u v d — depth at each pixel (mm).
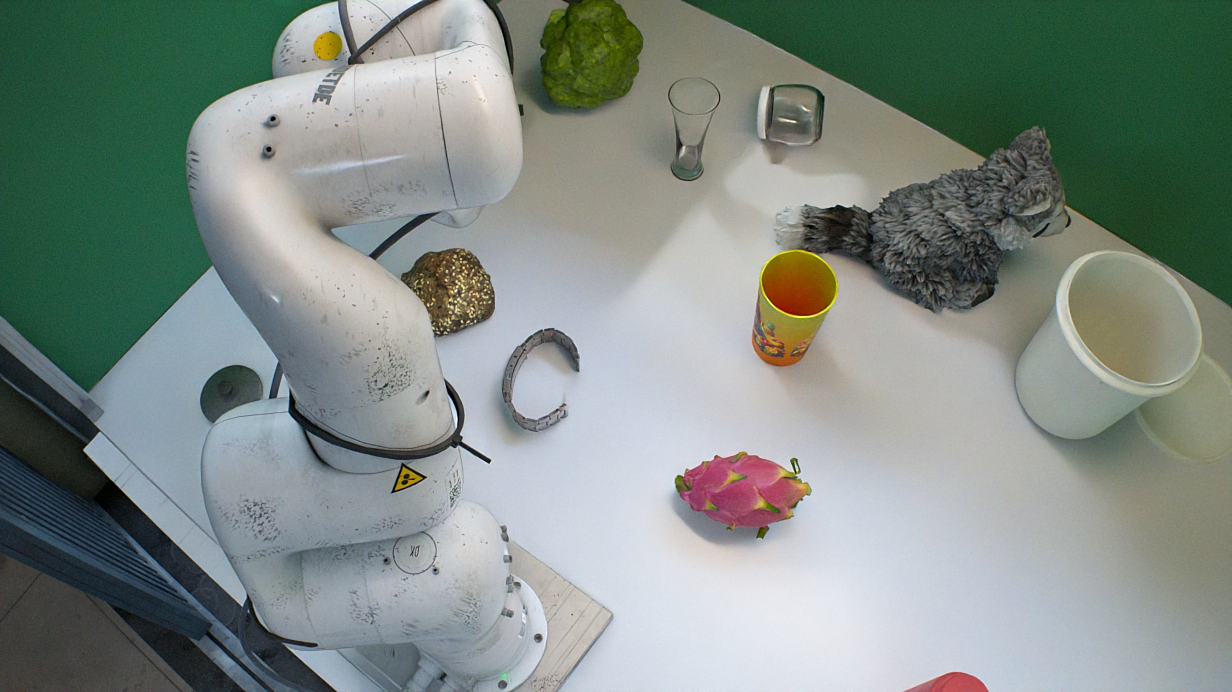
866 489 937
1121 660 848
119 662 1632
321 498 497
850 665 854
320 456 498
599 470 947
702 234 1083
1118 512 922
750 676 850
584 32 1058
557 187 1114
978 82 1056
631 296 1043
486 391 988
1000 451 956
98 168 836
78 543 1304
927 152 1145
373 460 486
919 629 869
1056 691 837
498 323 1027
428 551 572
